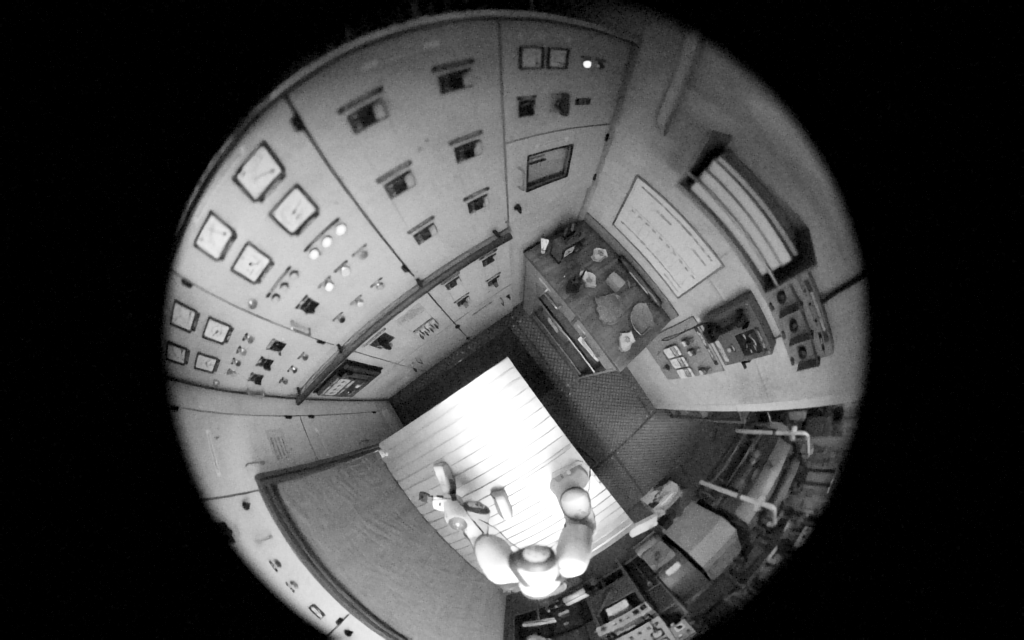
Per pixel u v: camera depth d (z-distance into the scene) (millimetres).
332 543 324
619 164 724
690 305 874
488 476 972
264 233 227
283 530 183
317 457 639
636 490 1558
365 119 218
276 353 476
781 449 882
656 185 650
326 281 489
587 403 1789
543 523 895
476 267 1017
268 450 387
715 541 786
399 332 1030
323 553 256
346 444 898
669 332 1112
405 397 1804
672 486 1362
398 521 713
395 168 379
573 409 1779
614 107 481
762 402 593
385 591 302
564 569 345
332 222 371
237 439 255
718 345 725
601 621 611
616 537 842
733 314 583
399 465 973
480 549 435
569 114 470
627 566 1270
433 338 1354
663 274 930
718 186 291
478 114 363
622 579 996
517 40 175
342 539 376
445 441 1027
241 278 227
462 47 162
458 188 564
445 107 303
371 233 493
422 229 619
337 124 187
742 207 263
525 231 1036
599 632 450
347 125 205
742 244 323
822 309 181
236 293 230
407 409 1773
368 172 340
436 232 663
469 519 606
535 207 871
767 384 546
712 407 1005
